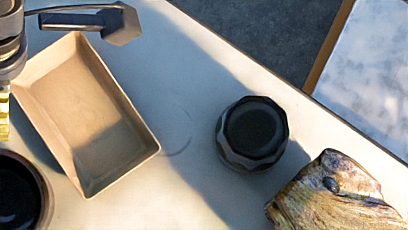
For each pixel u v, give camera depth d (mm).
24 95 925
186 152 933
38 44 945
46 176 929
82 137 931
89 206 925
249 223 924
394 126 1057
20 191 909
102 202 926
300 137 935
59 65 940
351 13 1072
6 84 597
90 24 591
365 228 783
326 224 790
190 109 938
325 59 1443
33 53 944
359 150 934
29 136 934
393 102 1060
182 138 934
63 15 586
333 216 790
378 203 796
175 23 948
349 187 800
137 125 922
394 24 1071
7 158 898
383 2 1074
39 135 934
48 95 936
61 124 933
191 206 926
